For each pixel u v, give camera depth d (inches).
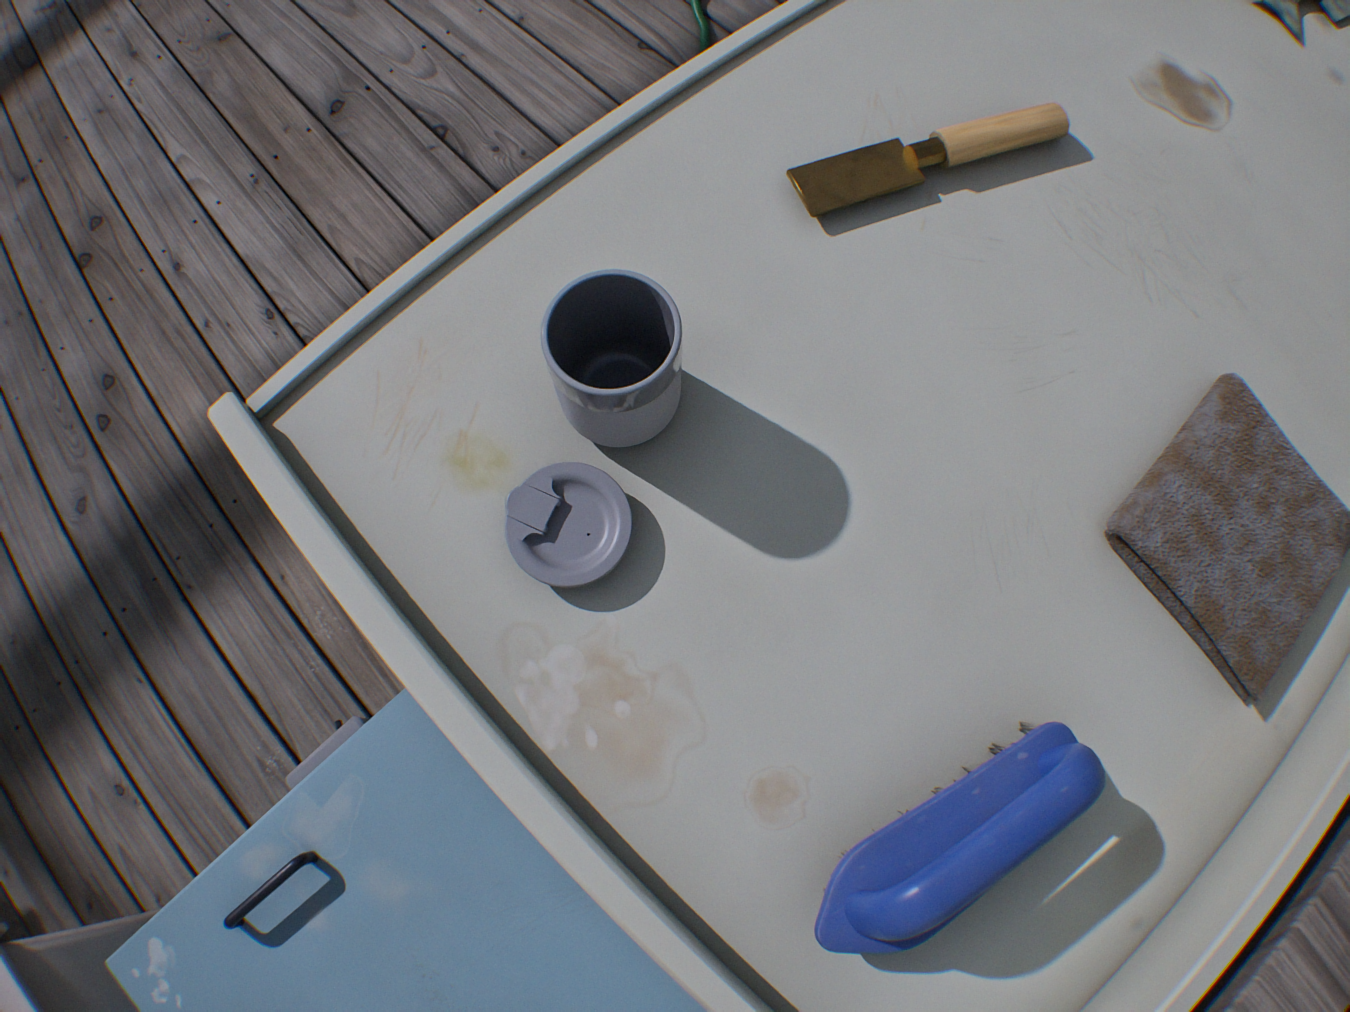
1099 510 19.40
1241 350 20.58
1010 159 21.89
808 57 22.66
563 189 21.40
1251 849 15.91
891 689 18.35
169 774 50.81
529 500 18.67
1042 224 21.37
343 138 63.44
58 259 61.05
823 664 18.48
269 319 59.24
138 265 60.66
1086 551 19.14
